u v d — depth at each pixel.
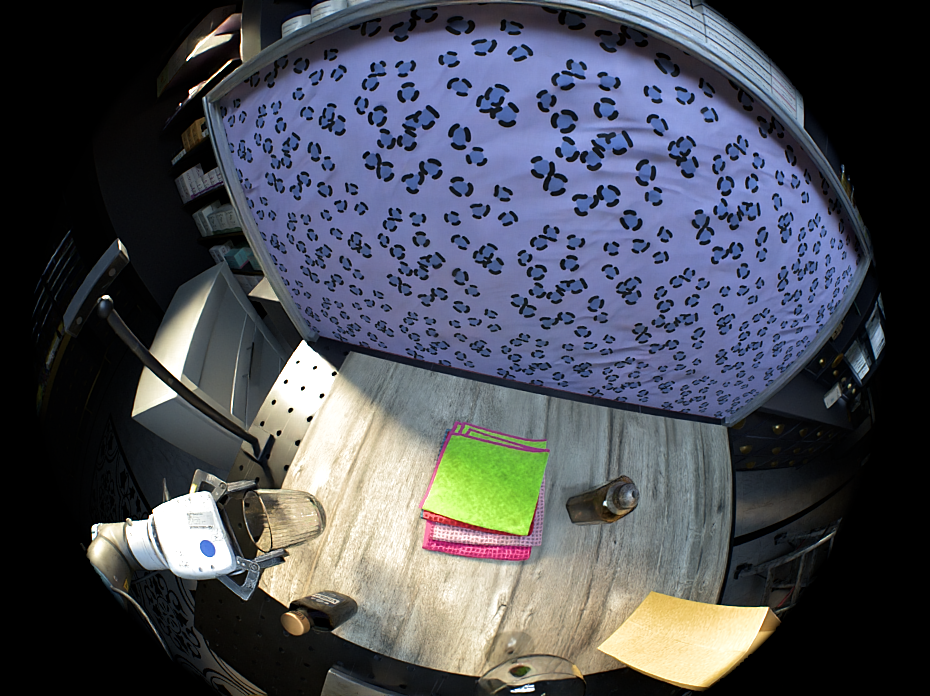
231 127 0.180
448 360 0.487
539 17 0.077
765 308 0.188
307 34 0.084
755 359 0.250
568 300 0.310
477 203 0.245
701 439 0.376
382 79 0.150
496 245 0.279
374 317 0.444
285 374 0.492
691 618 0.097
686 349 0.300
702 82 0.062
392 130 0.195
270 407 0.443
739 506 0.744
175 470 0.907
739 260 0.172
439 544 0.304
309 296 0.445
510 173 0.210
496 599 0.255
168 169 0.559
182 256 0.911
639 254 0.230
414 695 0.125
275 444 0.398
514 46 0.108
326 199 0.274
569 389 0.459
